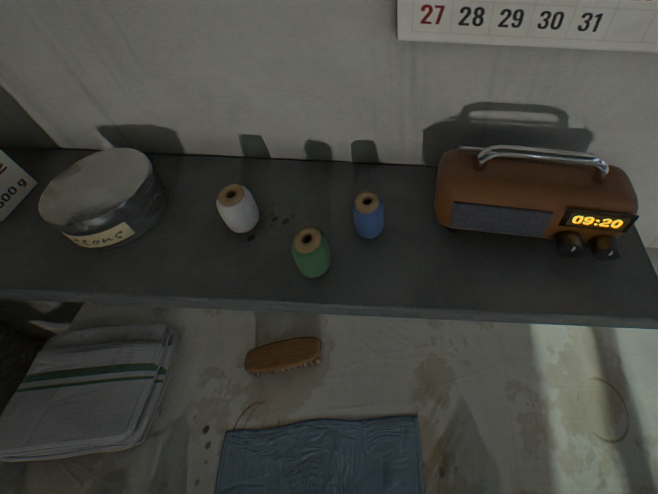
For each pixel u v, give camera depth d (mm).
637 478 609
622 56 354
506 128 426
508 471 609
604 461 622
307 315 773
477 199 347
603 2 300
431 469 607
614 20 310
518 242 400
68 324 990
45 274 356
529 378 705
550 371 715
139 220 378
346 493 583
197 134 450
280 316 769
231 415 648
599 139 434
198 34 352
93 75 391
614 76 371
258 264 371
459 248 392
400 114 416
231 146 463
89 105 422
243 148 465
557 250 361
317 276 357
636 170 471
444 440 634
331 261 376
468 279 368
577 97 391
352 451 619
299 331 750
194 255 376
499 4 304
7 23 350
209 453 611
